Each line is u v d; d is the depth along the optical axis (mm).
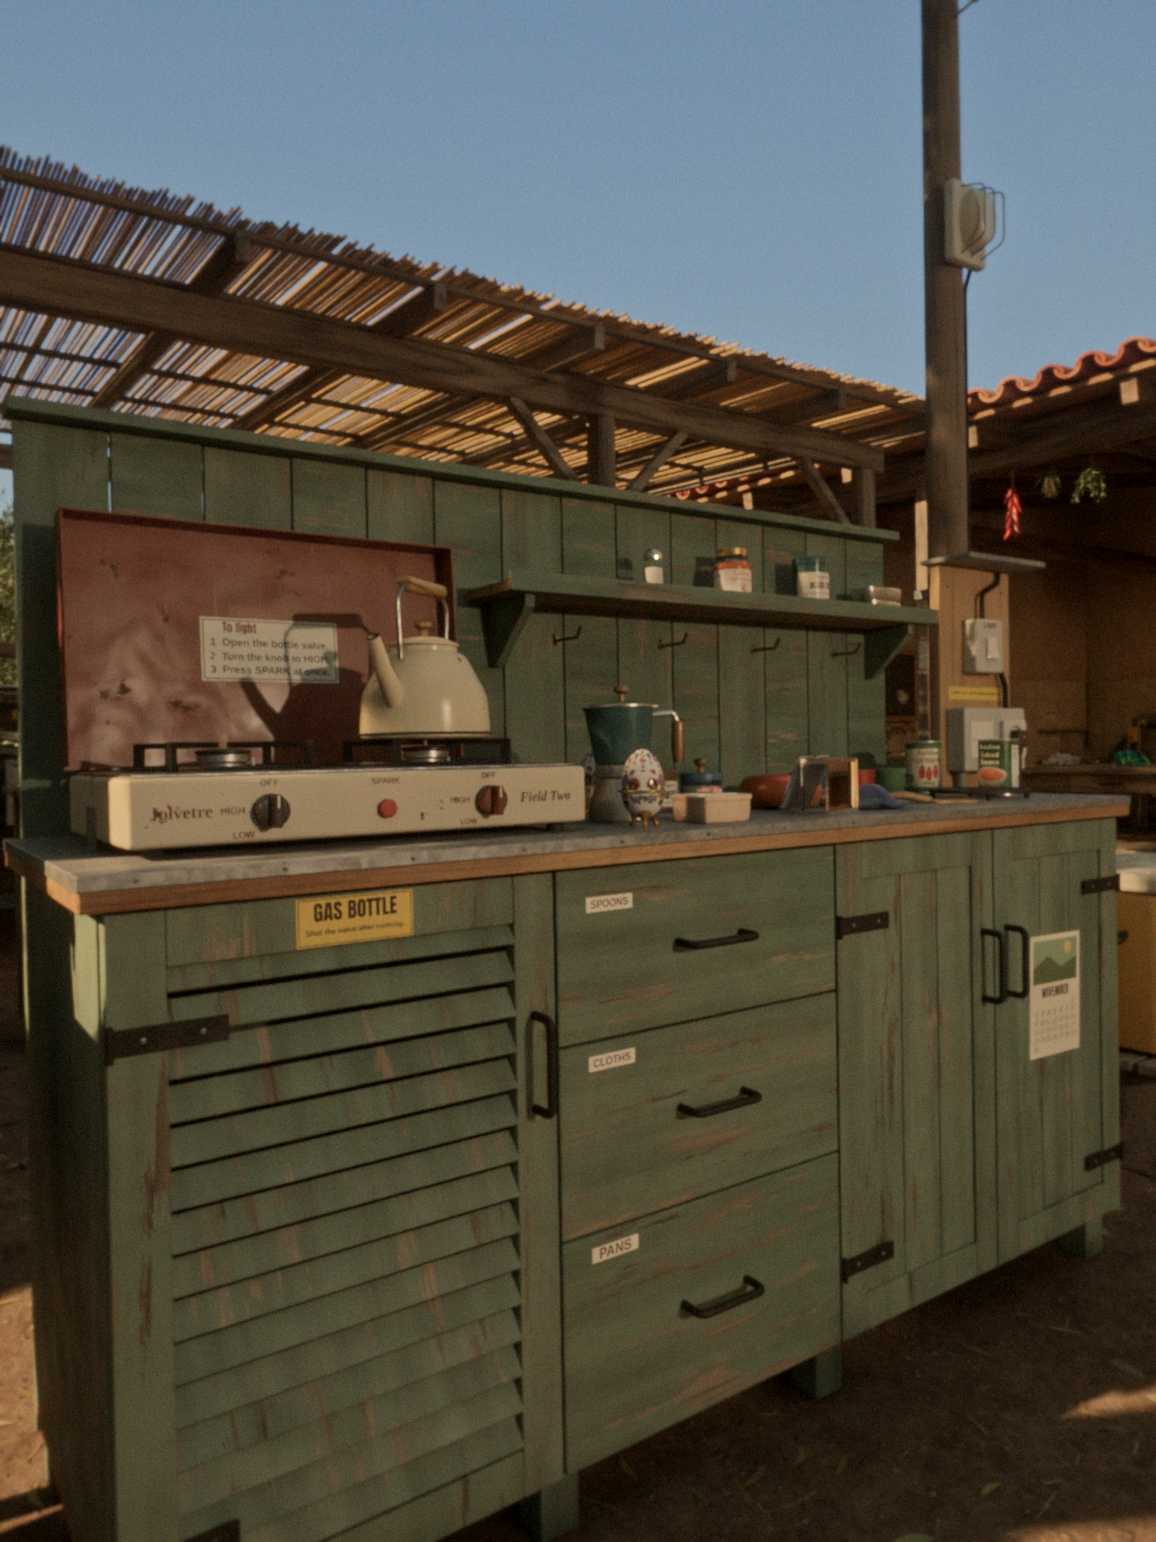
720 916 1403
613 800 1493
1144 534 11274
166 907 1025
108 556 1413
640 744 1504
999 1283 1885
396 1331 1145
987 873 1737
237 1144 1043
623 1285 1311
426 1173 1163
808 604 2050
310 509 1632
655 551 1900
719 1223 1402
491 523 1814
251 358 4534
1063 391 5538
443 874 1156
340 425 5667
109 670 1404
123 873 969
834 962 1528
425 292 3629
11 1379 1647
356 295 3792
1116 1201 1961
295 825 1151
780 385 4787
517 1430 1233
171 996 1514
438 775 1249
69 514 1369
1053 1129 1855
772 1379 1613
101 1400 1013
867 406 5102
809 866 1499
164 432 1480
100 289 3319
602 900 1293
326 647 1577
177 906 1027
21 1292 1916
